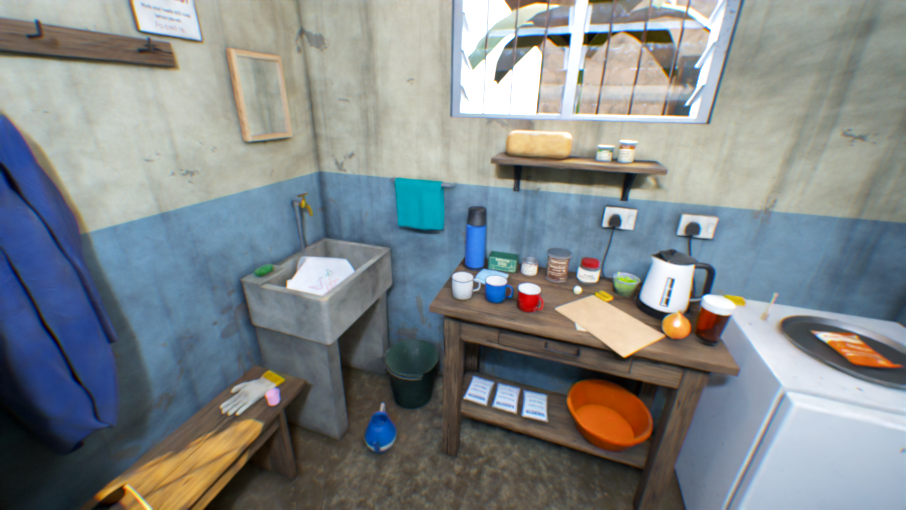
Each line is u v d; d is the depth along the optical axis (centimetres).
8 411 90.2
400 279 198.8
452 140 160.7
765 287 139.2
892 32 104.6
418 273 193.2
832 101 114.1
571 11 131.0
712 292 146.3
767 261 135.9
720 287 144.7
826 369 101.8
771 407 99.5
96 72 97.6
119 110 103.7
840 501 95.7
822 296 133.9
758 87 119.0
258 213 156.4
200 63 123.9
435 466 160.5
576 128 141.8
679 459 153.8
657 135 133.5
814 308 136.2
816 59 112.0
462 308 131.4
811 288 134.2
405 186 167.8
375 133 172.3
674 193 138.4
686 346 112.4
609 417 160.0
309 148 181.5
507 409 161.6
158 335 122.9
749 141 124.9
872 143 114.4
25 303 77.9
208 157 131.3
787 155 122.7
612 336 115.9
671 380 116.3
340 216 197.3
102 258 104.6
